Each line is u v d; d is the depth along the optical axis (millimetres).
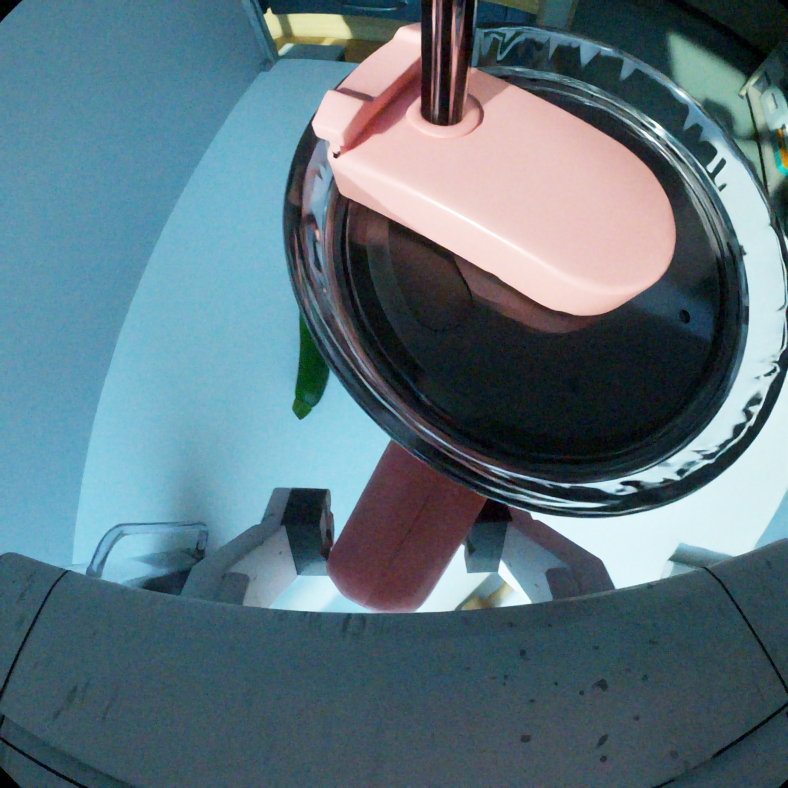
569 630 54
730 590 53
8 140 201
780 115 1031
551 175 55
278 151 516
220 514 475
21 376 337
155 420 490
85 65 237
